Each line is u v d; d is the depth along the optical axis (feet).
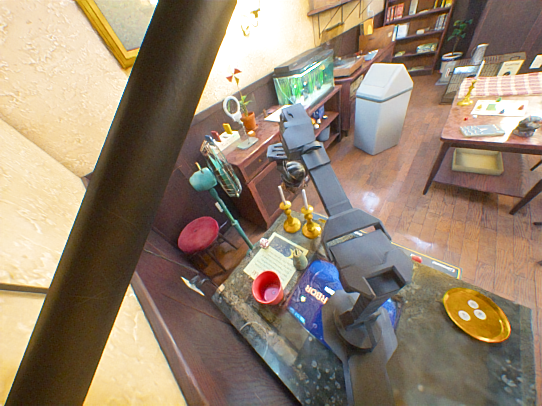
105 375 0.567
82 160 3.000
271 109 5.597
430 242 4.115
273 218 5.398
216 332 1.630
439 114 7.562
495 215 4.164
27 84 2.403
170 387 0.725
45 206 1.221
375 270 0.801
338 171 6.662
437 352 1.561
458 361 1.497
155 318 0.987
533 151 3.241
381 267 0.803
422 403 1.397
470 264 3.629
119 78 3.043
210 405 0.701
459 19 9.209
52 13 2.387
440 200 4.786
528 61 6.638
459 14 9.111
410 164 5.979
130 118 0.178
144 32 3.075
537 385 2.470
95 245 0.181
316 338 1.840
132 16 2.914
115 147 0.179
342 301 1.762
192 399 0.716
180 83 0.189
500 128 3.505
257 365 1.729
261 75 5.227
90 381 0.218
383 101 5.374
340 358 1.654
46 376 0.182
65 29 2.499
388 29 7.987
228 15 0.211
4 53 2.220
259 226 5.770
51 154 2.733
